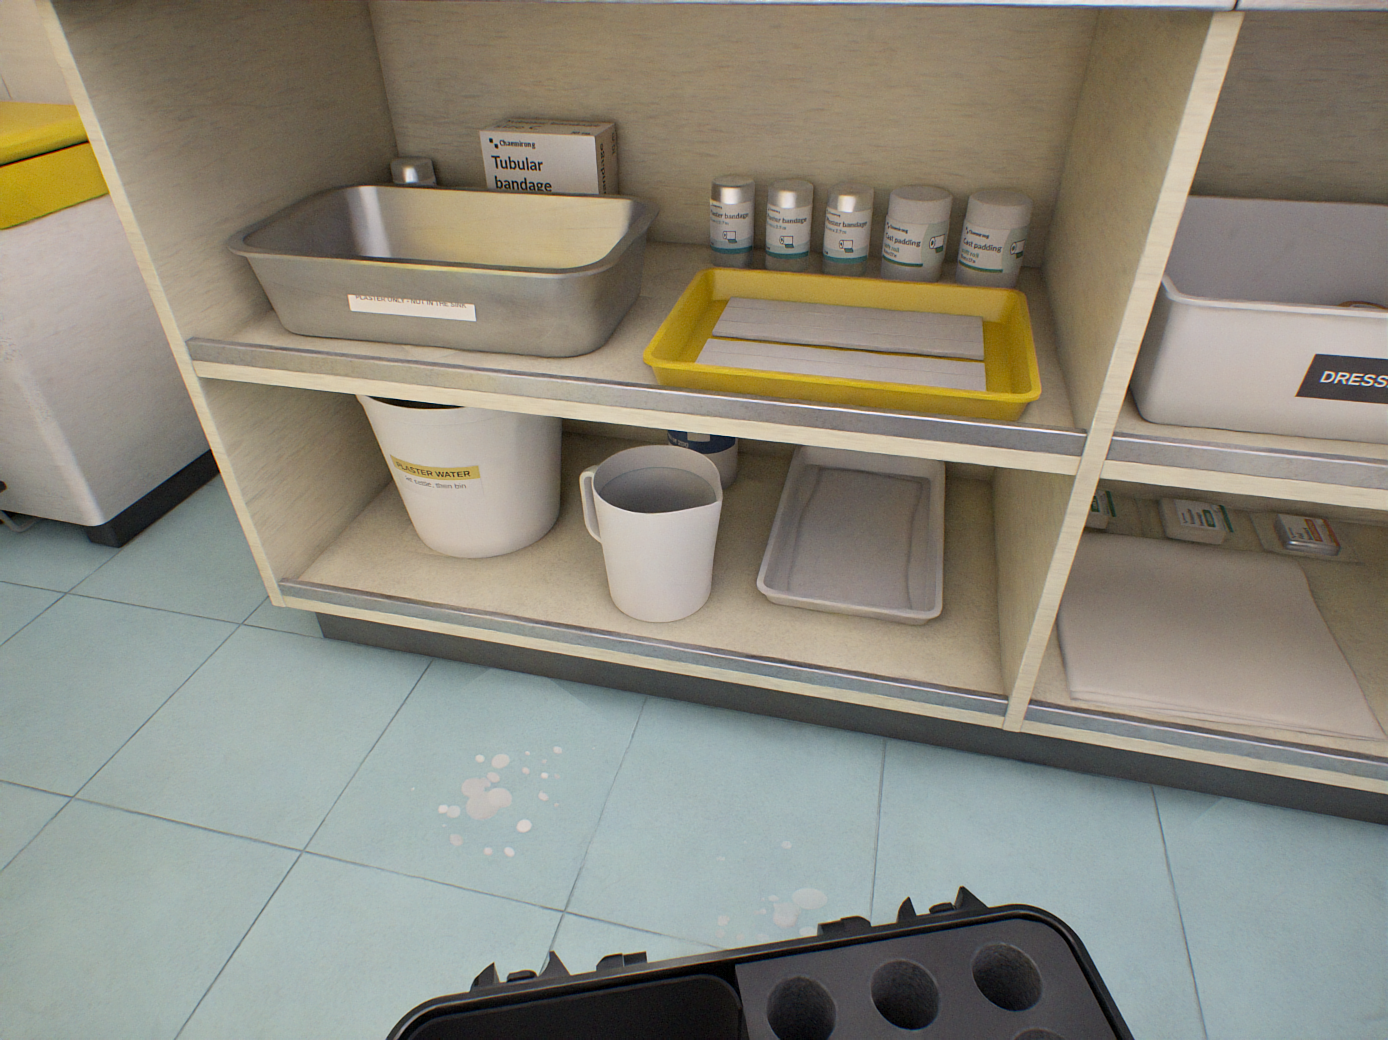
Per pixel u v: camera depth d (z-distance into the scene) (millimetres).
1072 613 1041
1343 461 678
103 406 1285
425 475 1051
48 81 1296
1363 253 910
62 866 909
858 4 569
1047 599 815
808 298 989
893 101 1025
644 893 877
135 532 1372
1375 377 702
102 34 758
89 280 1234
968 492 1259
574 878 891
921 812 949
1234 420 750
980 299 946
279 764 1013
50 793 986
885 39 991
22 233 1134
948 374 833
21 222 1128
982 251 1000
